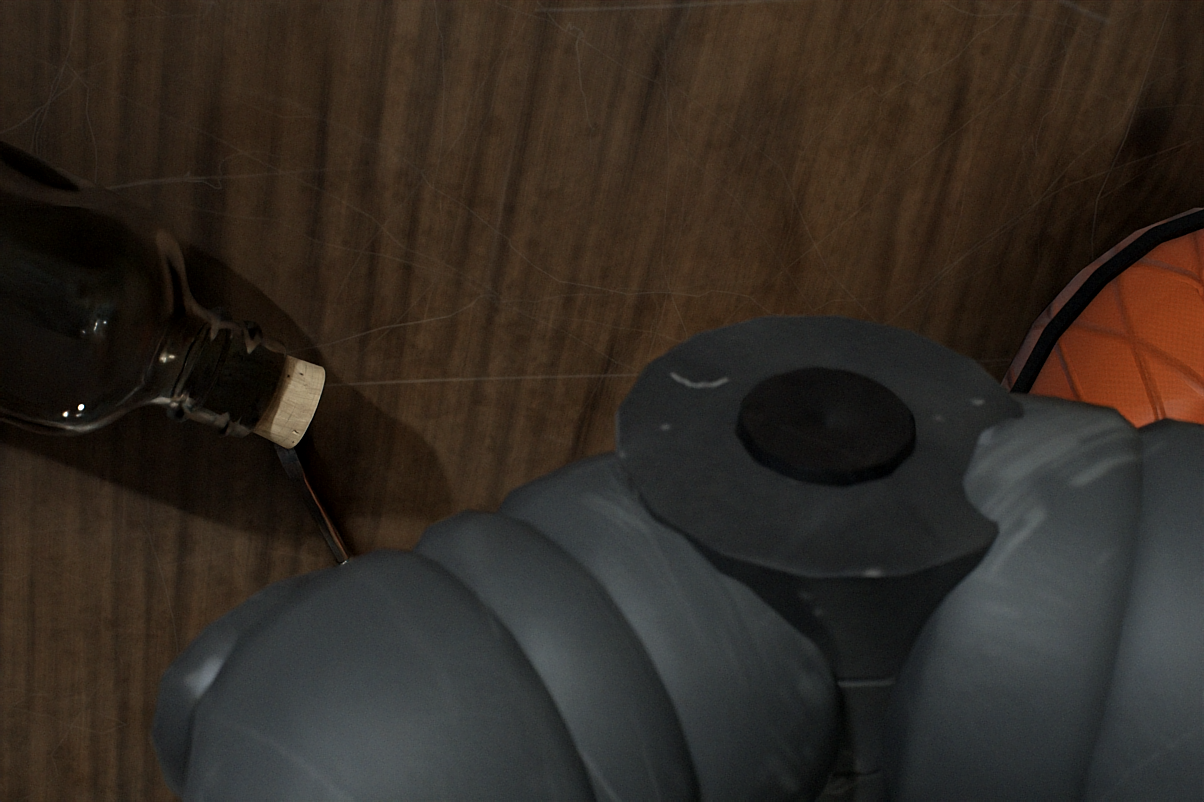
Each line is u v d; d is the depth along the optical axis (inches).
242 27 8.88
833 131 10.13
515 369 10.62
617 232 10.19
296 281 9.87
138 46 8.81
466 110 9.48
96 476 10.34
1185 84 10.54
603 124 9.73
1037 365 10.46
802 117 10.02
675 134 9.89
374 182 9.61
